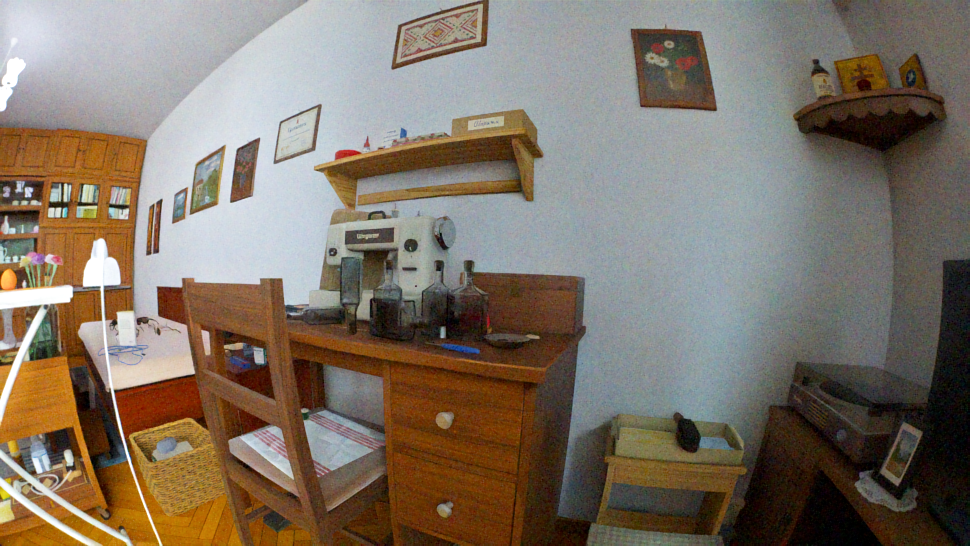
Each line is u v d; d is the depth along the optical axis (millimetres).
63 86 971
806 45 610
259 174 1585
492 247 1120
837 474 397
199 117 1962
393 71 1214
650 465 756
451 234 884
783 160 740
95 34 761
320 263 1421
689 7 765
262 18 1466
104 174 2179
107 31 822
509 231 1094
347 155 1143
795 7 581
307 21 1421
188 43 1425
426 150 1000
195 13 1159
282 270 1532
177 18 1120
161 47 1320
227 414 970
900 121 392
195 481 932
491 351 615
